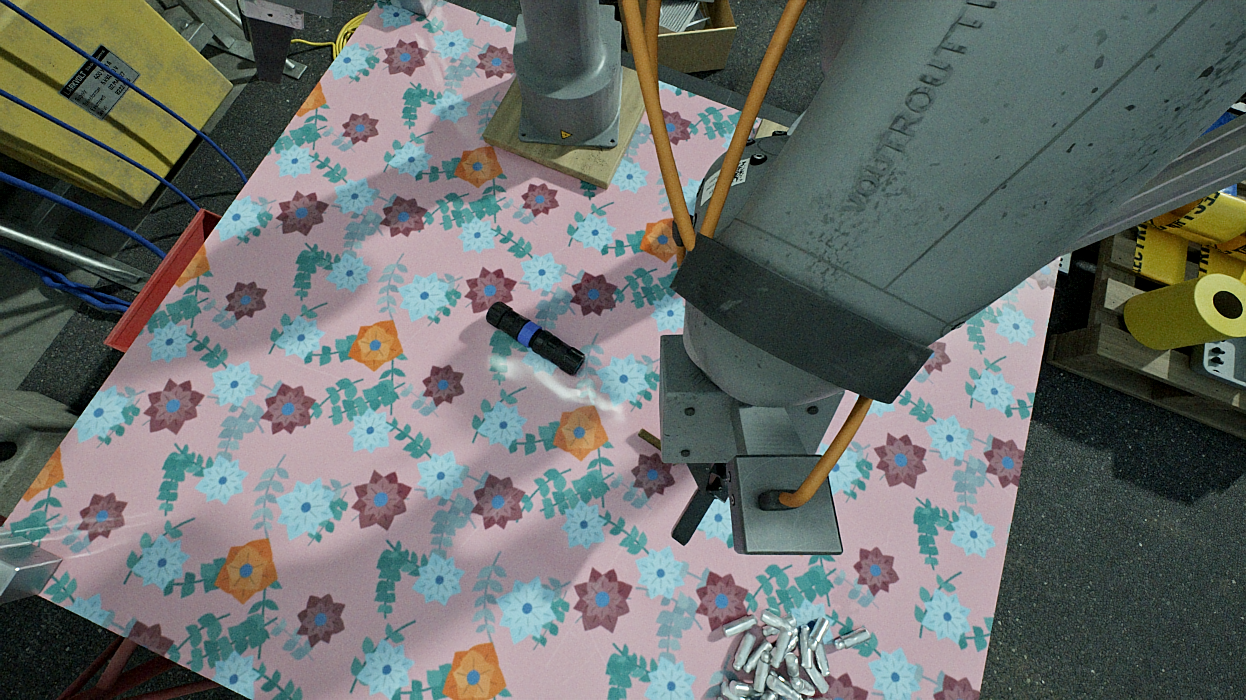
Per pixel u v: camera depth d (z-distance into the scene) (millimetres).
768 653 415
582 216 537
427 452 466
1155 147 83
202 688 928
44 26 889
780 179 111
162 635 419
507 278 515
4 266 1270
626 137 547
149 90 1132
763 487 186
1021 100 80
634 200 544
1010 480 480
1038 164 86
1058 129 81
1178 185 412
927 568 456
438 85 573
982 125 84
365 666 419
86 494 445
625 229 535
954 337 517
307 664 418
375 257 515
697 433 258
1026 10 74
